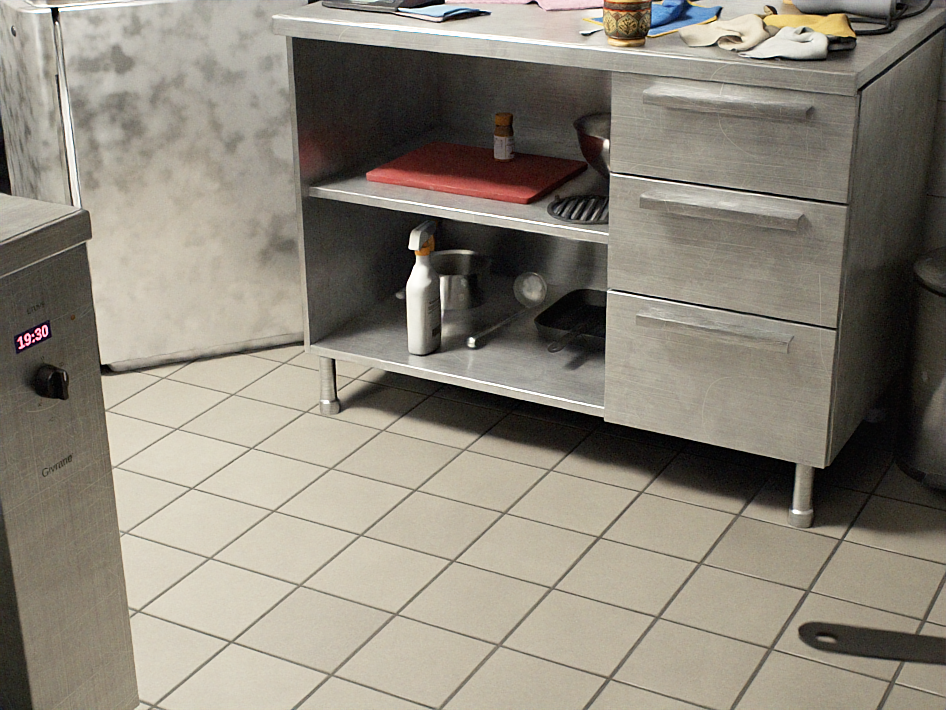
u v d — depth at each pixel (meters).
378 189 3.275
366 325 3.523
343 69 3.339
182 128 3.513
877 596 2.738
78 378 1.992
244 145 3.584
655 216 2.863
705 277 2.857
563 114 3.576
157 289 3.631
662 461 3.230
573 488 3.126
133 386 3.622
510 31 2.919
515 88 3.613
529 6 3.150
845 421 2.947
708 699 2.465
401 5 3.094
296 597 2.762
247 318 3.747
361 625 2.675
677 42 2.806
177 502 3.095
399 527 2.989
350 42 3.032
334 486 3.148
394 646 2.615
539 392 3.171
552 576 2.815
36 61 3.347
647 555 2.879
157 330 3.669
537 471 3.197
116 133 3.459
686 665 2.552
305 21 3.065
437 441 3.332
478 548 2.912
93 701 2.141
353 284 3.537
